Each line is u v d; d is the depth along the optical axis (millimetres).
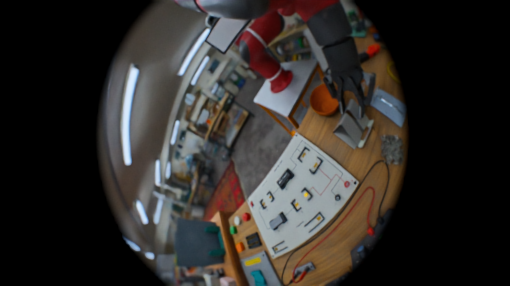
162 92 1249
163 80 1085
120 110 330
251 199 381
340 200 140
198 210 2914
